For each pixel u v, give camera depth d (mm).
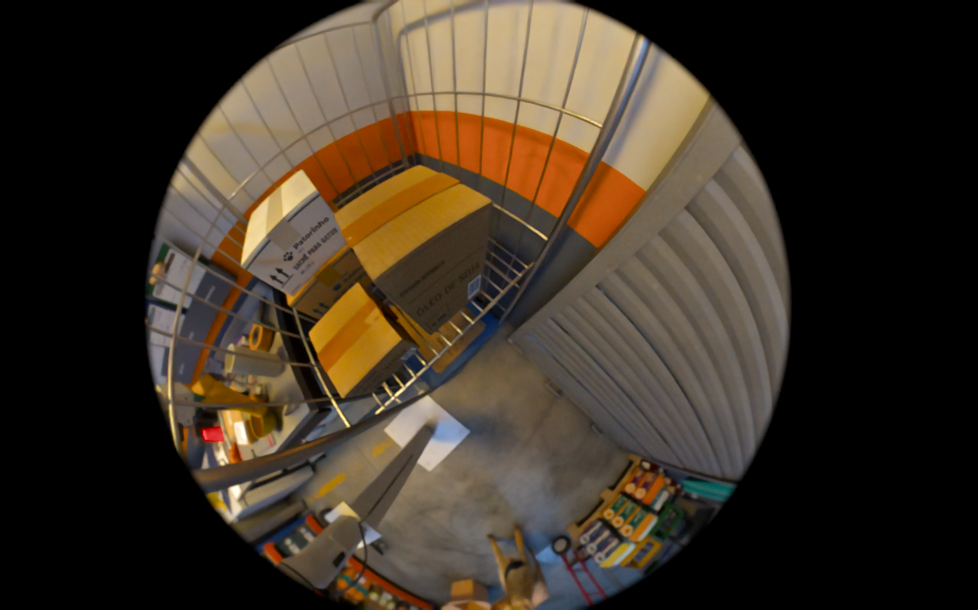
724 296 112
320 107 190
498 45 107
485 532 695
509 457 970
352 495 779
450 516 769
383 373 335
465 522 745
